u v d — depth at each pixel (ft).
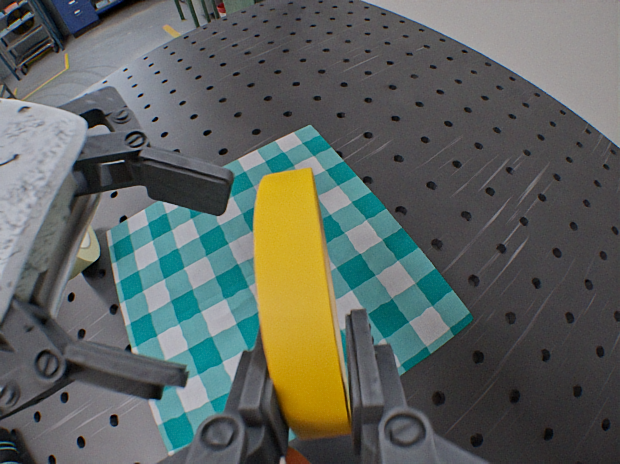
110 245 1.044
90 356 0.243
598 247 0.866
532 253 0.890
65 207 0.343
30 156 0.276
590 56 0.986
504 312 0.809
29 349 0.224
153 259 0.998
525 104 1.277
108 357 0.250
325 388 0.235
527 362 0.725
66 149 0.305
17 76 9.078
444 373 0.748
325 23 1.771
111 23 10.363
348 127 1.234
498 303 0.825
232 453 0.176
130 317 0.896
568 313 0.783
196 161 0.377
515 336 0.768
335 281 0.910
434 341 0.793
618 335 0.703
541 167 1.064
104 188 0.400
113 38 9.197
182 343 0.846
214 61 1.633
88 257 0.899
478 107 1.260
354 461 0.656
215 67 1.593
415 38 1.610
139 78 1.662
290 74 1.471
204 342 0.844
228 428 0.198
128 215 1.110
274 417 0.225
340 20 1.783
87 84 7.474
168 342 0.850
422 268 0.906
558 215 0.949
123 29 9.541
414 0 1.623
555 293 0.812
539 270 0.858
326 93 1.363
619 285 0.784
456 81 1.389
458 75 1.394
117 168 0.413
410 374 0.758
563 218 0.941
